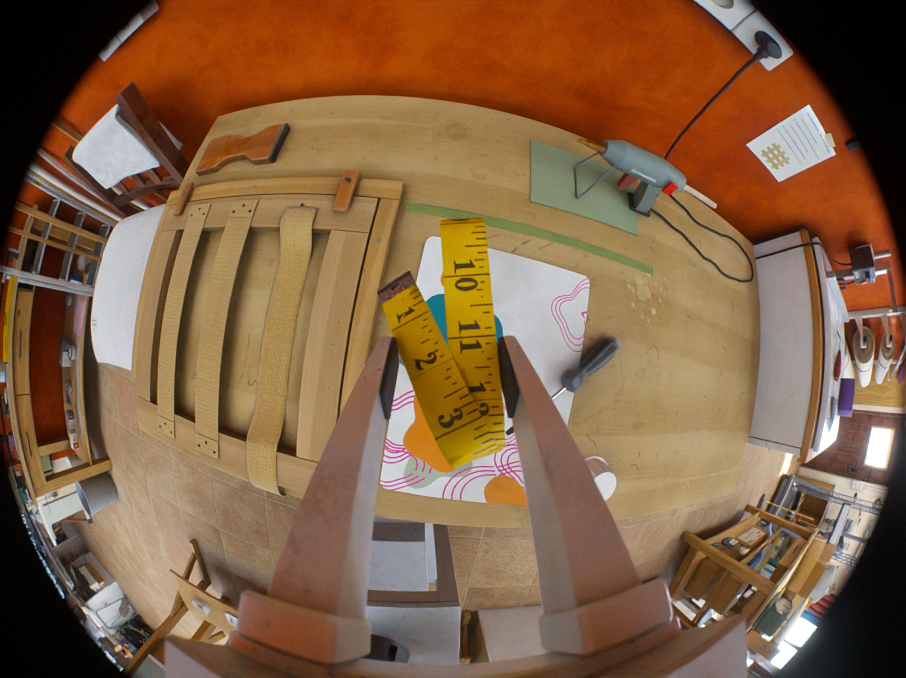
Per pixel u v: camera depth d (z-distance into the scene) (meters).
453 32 0.237
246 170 0.336
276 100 0.361
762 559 0.674
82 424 0.598
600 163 0.388
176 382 0.322
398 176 0.359
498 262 0.367
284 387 0.341
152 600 0.733
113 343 0.340
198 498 0.888
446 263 0.116
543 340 0.371
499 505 0.366
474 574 1.001
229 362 0.334
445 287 0.116
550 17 0.177
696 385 0.402
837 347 0.224
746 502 1.201
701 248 0.411
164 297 0.314
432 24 0.222
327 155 0.350
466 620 0.944
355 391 0.088
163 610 0.744
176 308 0.302
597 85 0.283
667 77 0.199
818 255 0.227
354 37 0.239
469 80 0.341
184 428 0.303
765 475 1.233
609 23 0.151
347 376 0.331
